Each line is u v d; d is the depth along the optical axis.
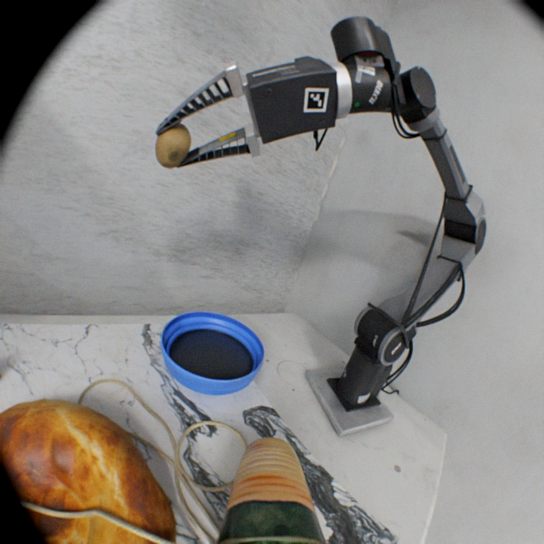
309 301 0.702
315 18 0.301
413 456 0.269
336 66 0.136
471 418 0.355
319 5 0.275
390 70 0.152
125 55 0.123
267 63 0.325
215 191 0.418
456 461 0.360
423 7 0.299
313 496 0.175
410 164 0.464
